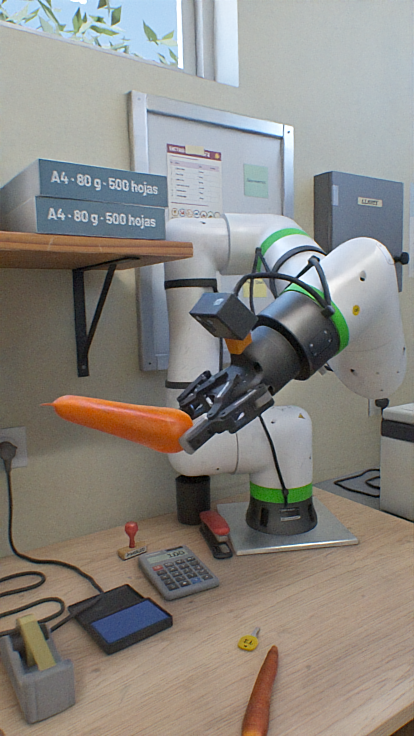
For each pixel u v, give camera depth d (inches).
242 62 50.40
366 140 60.72
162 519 47.22
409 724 45.00
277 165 53.16
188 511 45.57
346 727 23.40
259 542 41.14
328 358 24.69
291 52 53.61
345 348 27.44
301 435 42.28
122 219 32.29
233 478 53.78
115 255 32.92
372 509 48.21
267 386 23.21
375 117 61.25
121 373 45.96
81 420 18.46
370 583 35.43
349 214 56.22
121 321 45.57
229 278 50.97
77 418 18.31
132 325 46.18
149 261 37.57
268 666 26.33
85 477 44.86
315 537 41.76
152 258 35.46
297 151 55.09
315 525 43.76
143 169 44.66
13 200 33.60
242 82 50.58
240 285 23.93
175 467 41.68
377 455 66.31
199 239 39.81
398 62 62.71
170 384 40.90
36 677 24.02
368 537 42.44
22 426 41.44
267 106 52.47
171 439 21.60
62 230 30.31
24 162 40.12
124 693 25.85
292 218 54.30
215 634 30.34
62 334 42.79
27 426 41.81
